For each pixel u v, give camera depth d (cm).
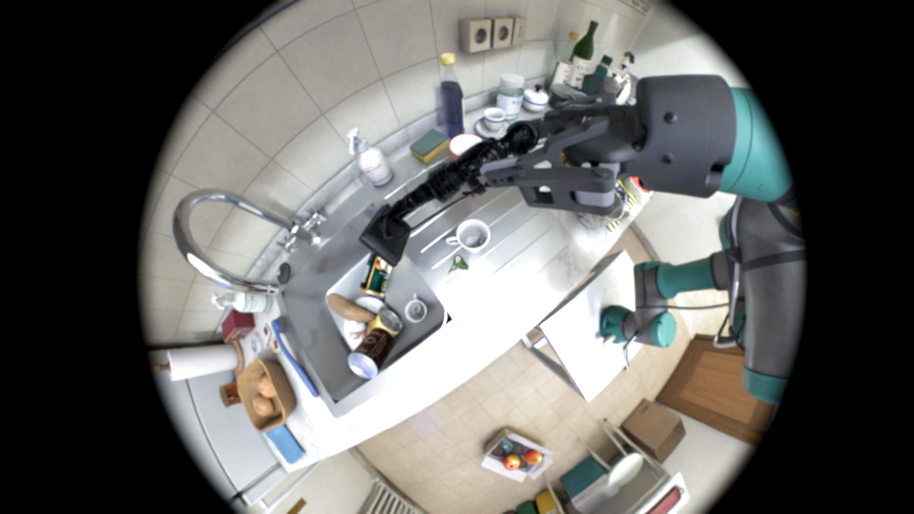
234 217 21.2
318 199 37.6
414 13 14.3
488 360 33.8
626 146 6.4
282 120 17.5
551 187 8.8
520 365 116.1
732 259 7.1
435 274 36.6
